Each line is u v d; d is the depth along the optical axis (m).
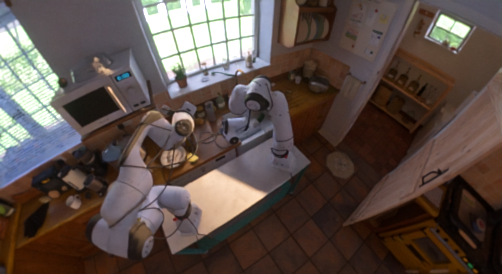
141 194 0.405
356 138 2.431
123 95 0.719
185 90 1.336
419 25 1.809
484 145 0.418
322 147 2.307
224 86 1.536
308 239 1.511
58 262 0.865
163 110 0.669
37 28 0.447
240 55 1.689
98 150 1.073
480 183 0.807
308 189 1.885
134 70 0.726
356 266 1.300
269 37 1.485
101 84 0.615
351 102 1.767
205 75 1.496
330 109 2.097
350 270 1.280
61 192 0.892
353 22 1.304
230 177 1.128
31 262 0.626
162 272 1.242
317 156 2.203
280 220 1.649
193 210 0.886
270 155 1.202
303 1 1.150
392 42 1.105
